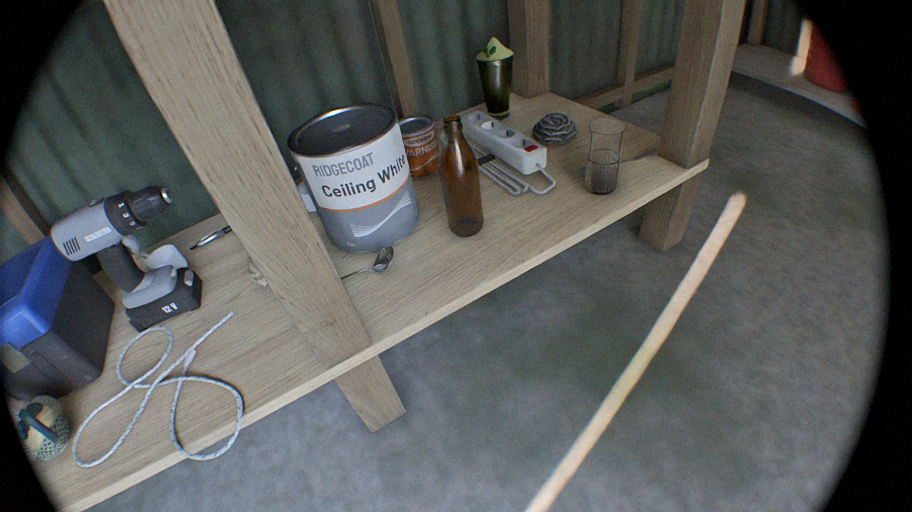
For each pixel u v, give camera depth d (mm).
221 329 601
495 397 683
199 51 259
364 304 590
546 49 950
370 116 622
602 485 554
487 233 660
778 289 732
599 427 616
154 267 680
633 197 666
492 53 840
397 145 600
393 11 822
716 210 921
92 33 603
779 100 1275
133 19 226
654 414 613
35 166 662
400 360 768
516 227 659
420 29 931
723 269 793
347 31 853
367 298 598
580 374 687
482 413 666
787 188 937
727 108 1272
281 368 530
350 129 596
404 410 682
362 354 531
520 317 795
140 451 467
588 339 734
